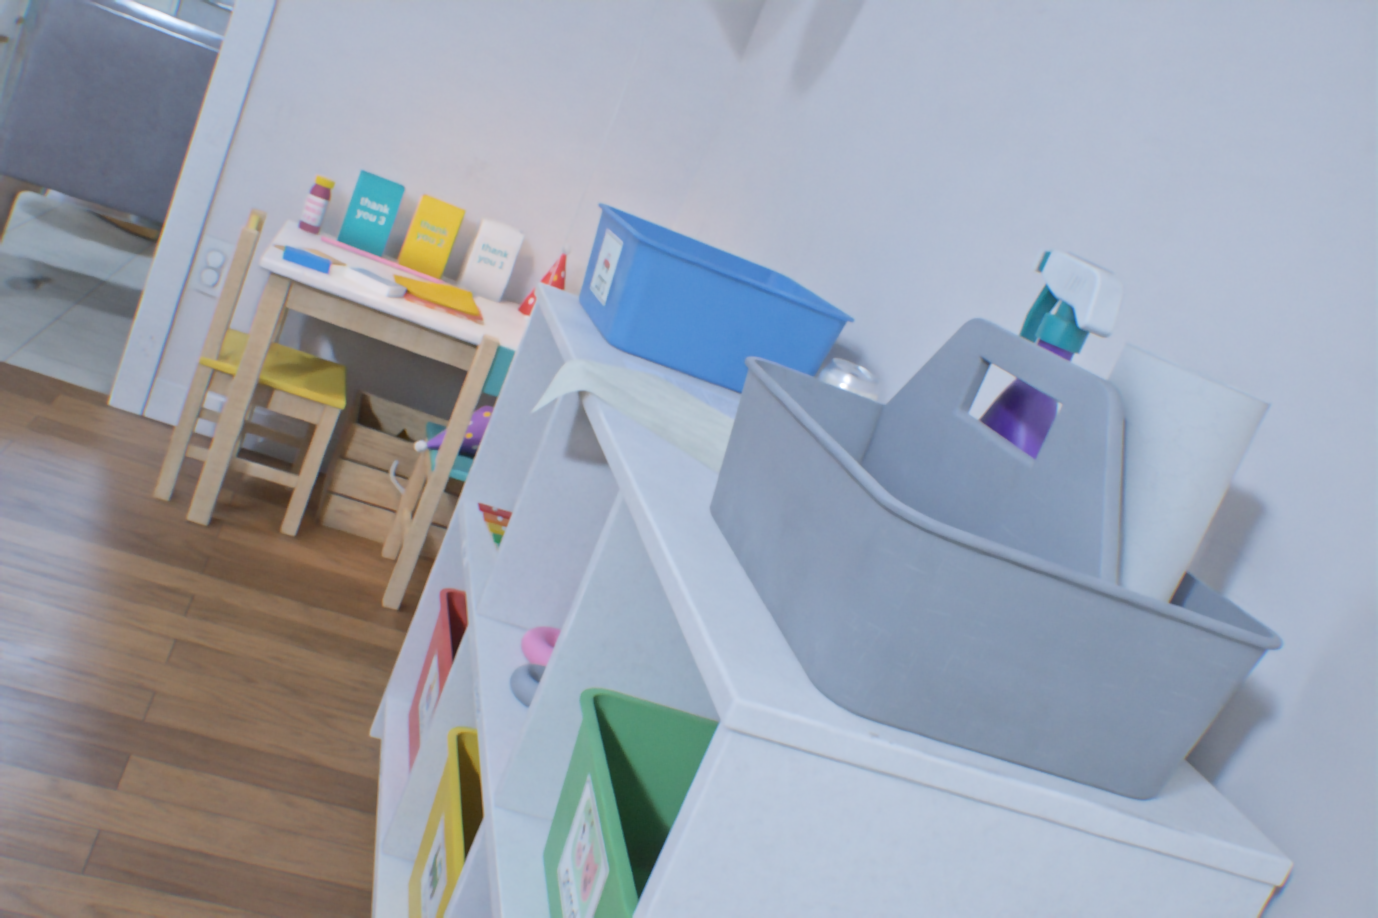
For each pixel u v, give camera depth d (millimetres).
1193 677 729
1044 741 731
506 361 2265
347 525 2598
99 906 1374
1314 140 991
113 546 2156
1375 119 937
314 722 1886
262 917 1457
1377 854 742
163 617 2000
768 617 810
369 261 2592
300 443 2676
